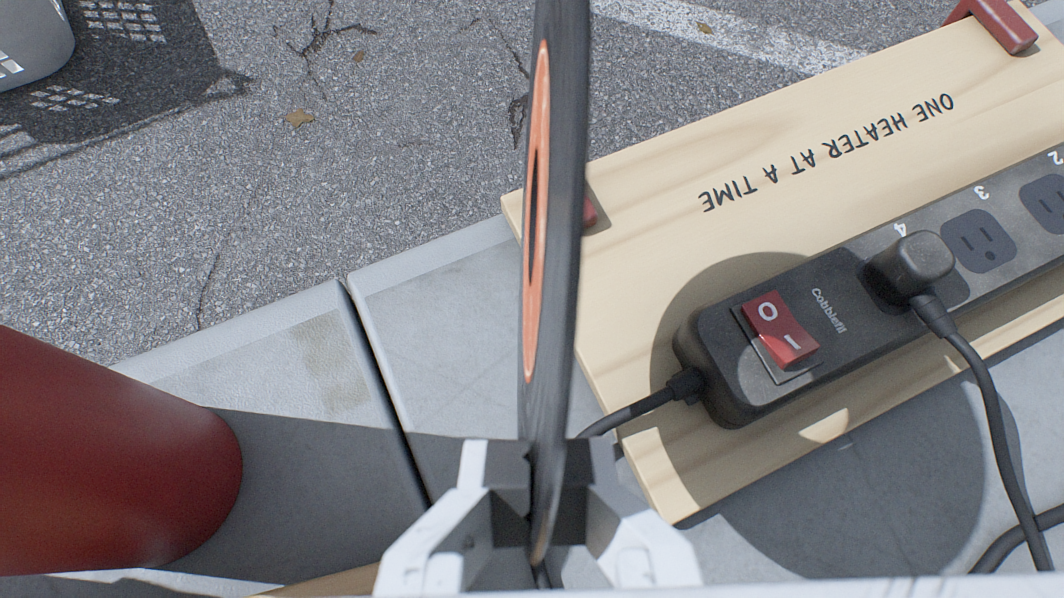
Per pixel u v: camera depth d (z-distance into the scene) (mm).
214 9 1373
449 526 113
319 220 1185
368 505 302
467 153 1258
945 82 401
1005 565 304
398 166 1239
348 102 1293
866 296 300
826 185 366
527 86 1330
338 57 1337
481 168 1246
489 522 126
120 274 1125
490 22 1394
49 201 1175
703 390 300
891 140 381
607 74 1352
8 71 1228
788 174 368
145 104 1269
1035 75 407
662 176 364
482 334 337
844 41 1419
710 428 308
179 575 286
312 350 330
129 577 285
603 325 327
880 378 322
